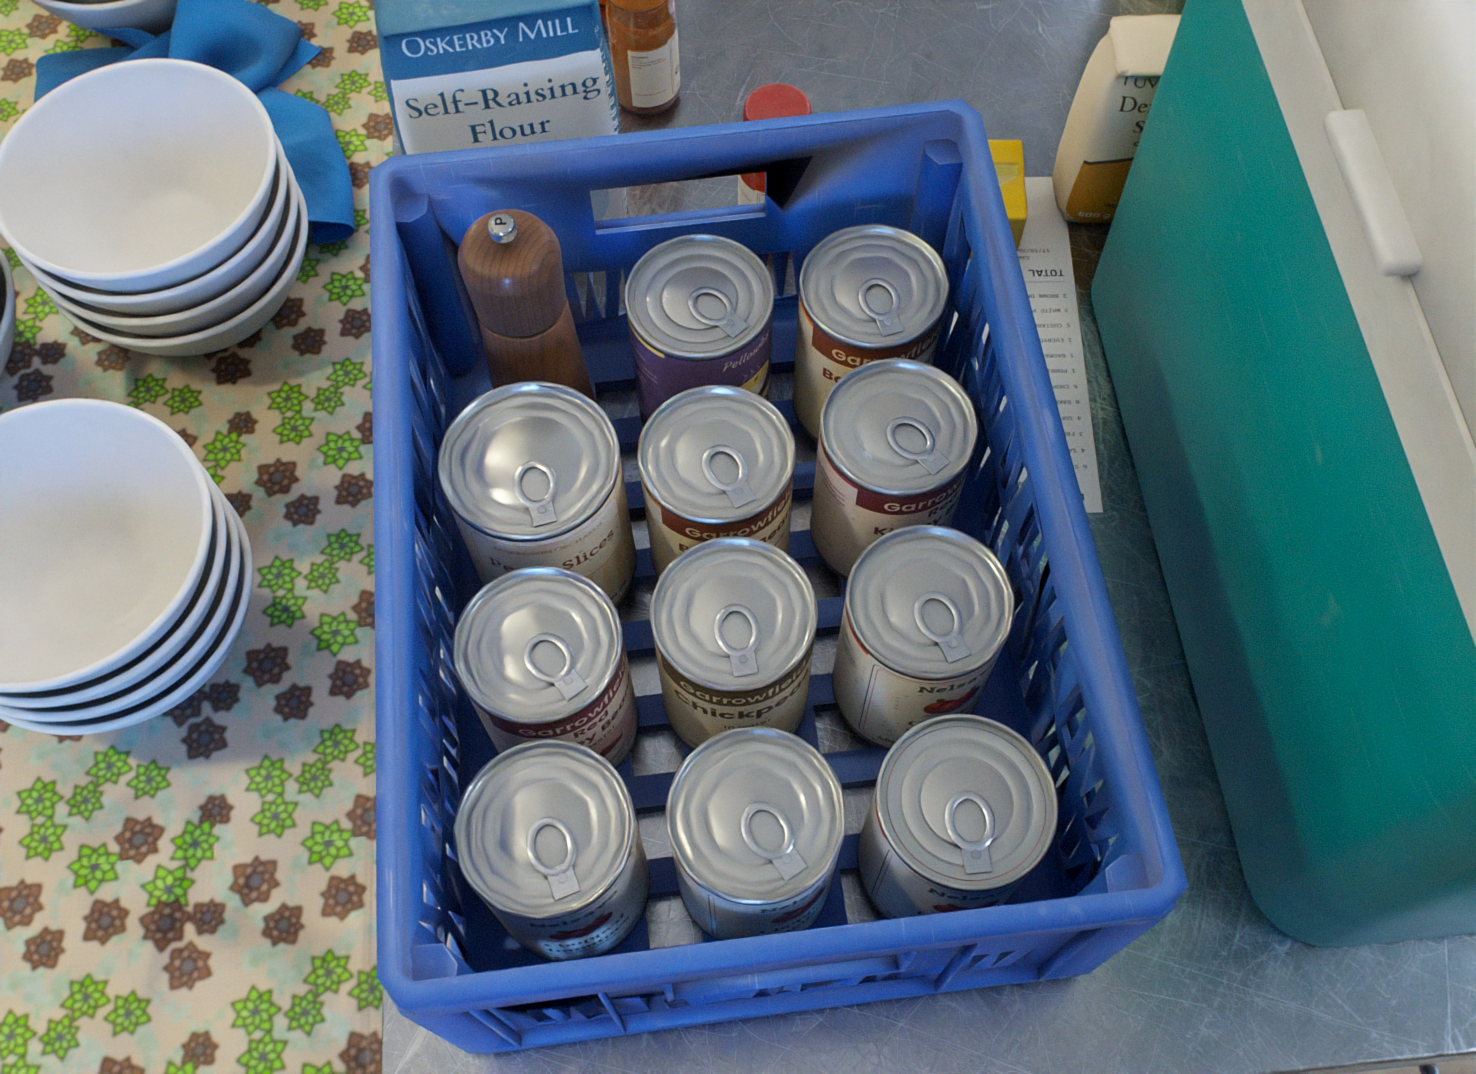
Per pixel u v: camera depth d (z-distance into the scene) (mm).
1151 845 517
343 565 756
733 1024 649
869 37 925
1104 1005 651
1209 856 681
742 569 622
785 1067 641
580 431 649
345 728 715
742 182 802
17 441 667
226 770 706
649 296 689
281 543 763
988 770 579
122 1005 656
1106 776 562
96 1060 645
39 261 698
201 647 648
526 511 631
